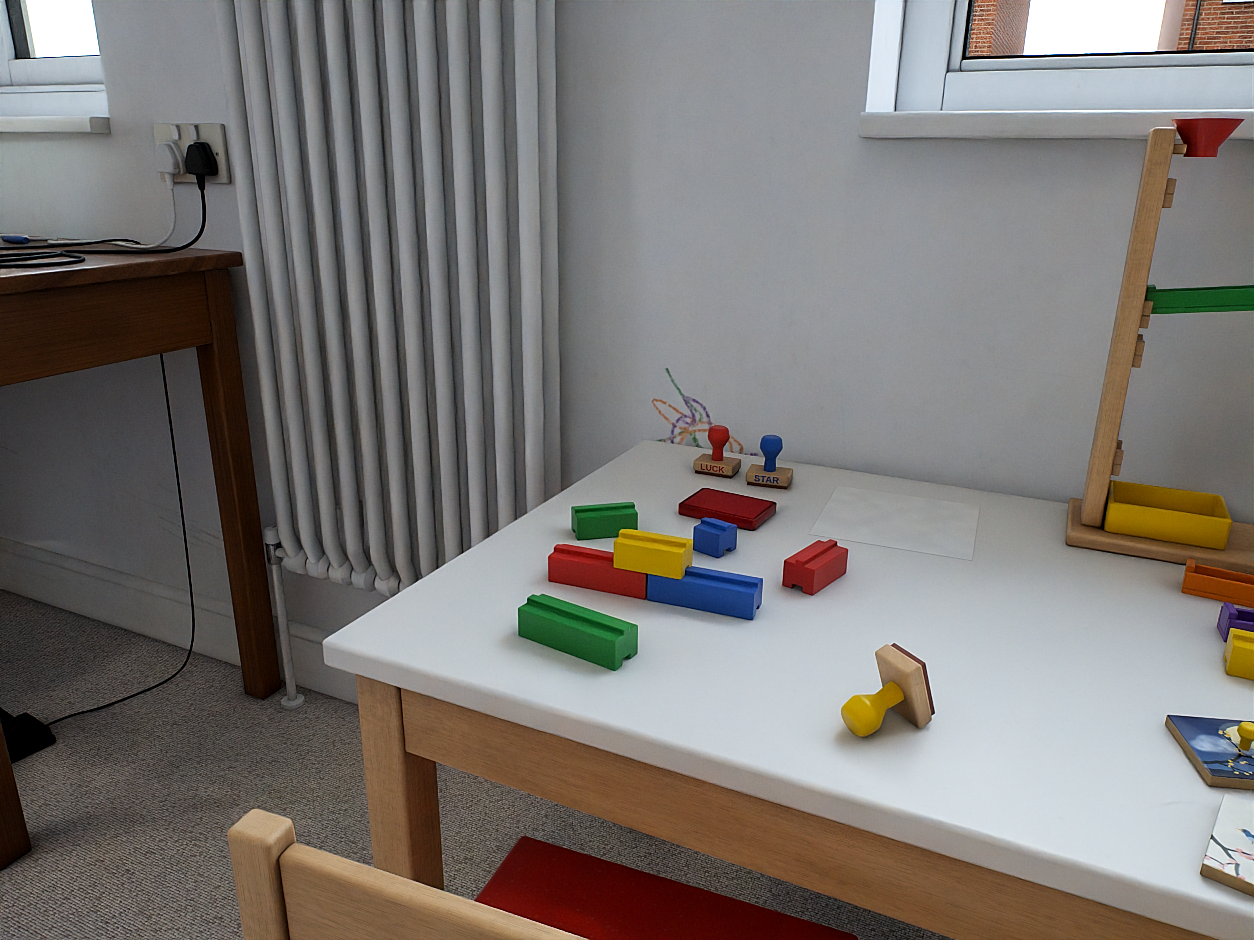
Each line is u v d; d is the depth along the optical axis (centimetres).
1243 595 75.2
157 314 129.1
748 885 119.7
